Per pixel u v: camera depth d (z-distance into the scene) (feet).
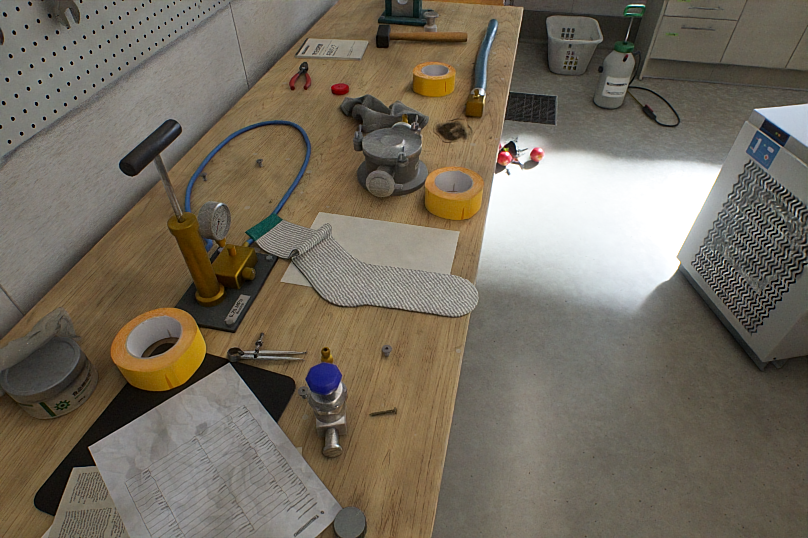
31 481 2.155
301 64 5.165
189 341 2.458
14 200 2.803
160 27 3.603
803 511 4.896
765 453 5.315
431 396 2.437
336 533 1.940
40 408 2.294
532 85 11.636
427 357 2.600
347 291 2.912
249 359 2.599
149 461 2.193
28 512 2.064
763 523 4.820
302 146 4.091
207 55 4.329
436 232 3.307
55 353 2.384
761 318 5.799
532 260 7.448
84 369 2.394
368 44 5.635
